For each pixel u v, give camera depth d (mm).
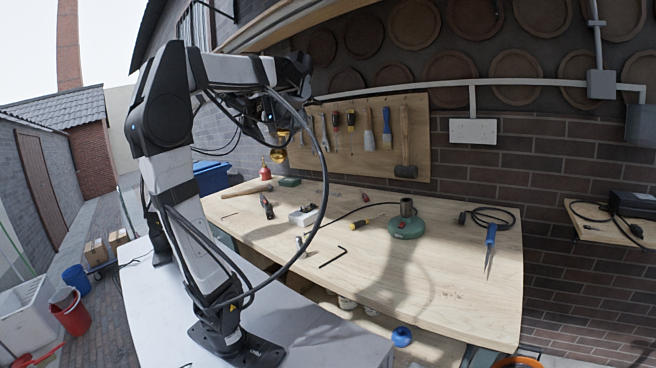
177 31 2098
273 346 318
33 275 1202
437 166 876
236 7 1362
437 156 864
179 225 225
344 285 507
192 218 260
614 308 447
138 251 639
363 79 979
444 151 840
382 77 925
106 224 2973
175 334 334
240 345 307
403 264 549
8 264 878
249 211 1001
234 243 953
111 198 4705
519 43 555
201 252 270
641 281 371
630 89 330
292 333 354
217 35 1617
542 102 569
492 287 406
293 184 1268
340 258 612
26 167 1597
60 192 2876
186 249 251
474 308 369
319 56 1083
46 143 2535
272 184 1369
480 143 714
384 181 1057
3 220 973
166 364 265
